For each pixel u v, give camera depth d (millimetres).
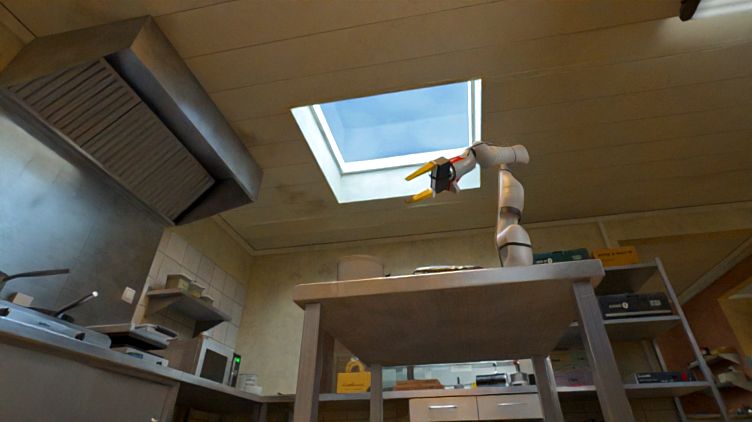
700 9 1837
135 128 2356
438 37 2068
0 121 1860
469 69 2239
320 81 2301
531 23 2003
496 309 978
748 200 3394
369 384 3029
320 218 3577
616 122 2599
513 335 1183
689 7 1851
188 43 2081
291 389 3273
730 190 3267
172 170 2653
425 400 2418
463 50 2138
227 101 2419
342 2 1905
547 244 3565
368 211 3489
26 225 1921
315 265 3900
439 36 2063
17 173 1907
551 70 2246
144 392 1753
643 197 3341
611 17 1977
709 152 2858
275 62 2188
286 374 3350
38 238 1970
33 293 1917
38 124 1991
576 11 1950
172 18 1963
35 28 2002
